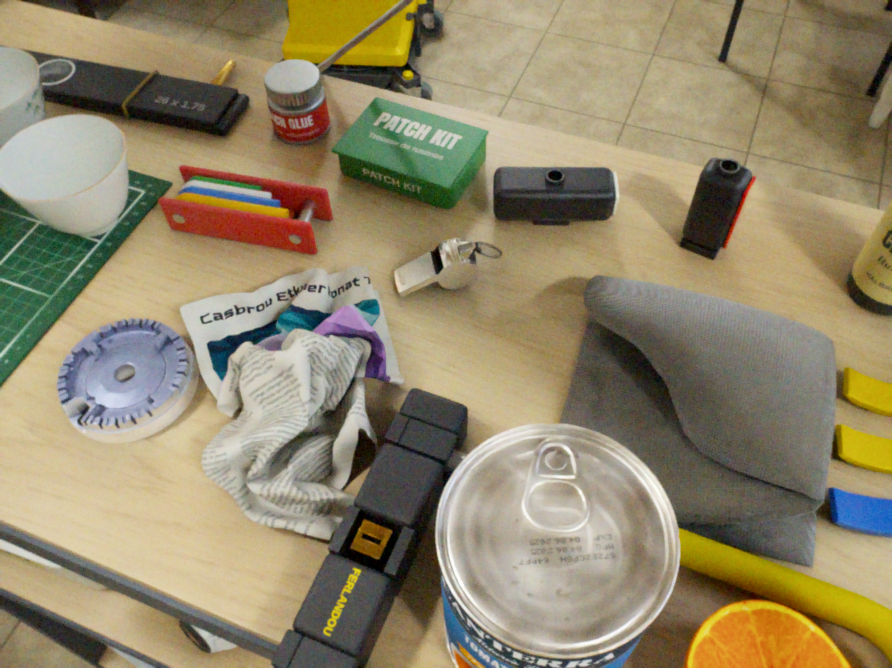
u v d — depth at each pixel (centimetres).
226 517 41.1
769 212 52.9
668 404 43.6
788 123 197.2
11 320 48.7
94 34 66.6
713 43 217.2
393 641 37.3
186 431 44.2
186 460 43.1
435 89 208.2
